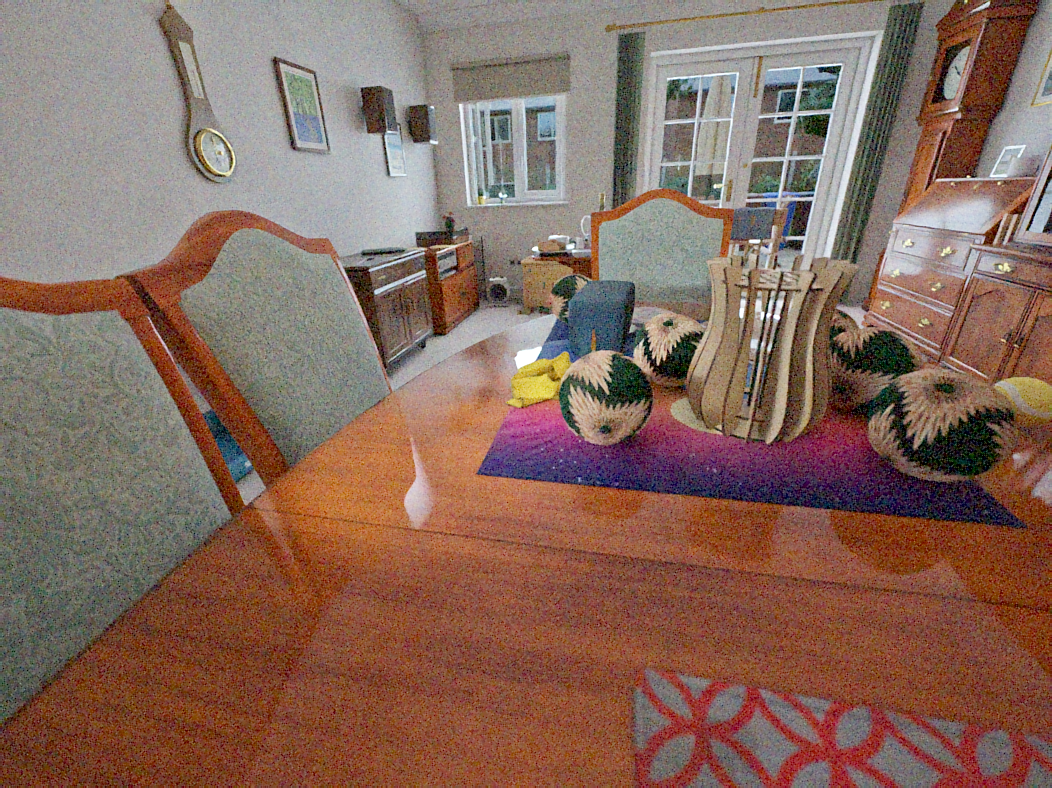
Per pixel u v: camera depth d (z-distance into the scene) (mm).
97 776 259
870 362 566
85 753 271
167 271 568
